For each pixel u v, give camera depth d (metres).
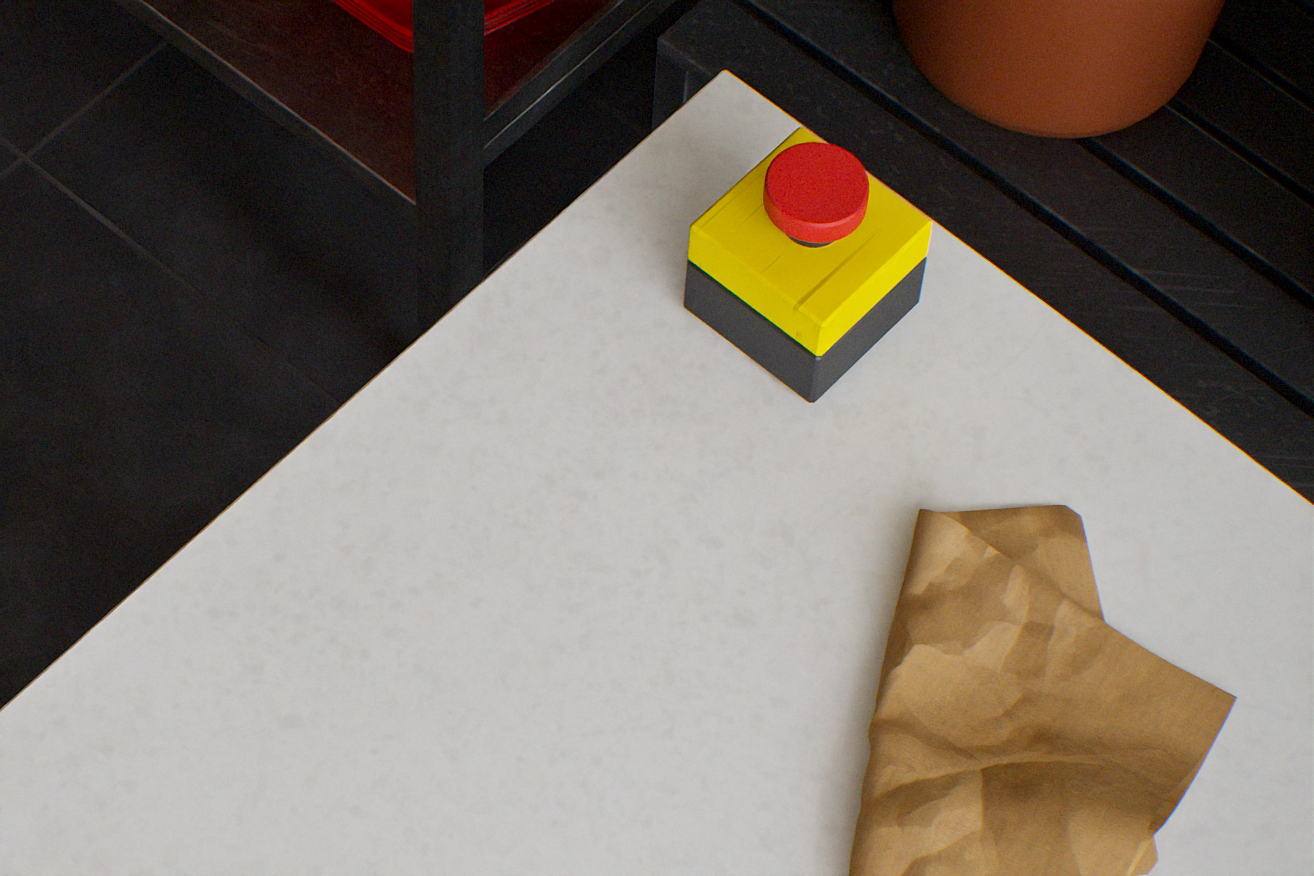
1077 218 1.913
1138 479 1.333
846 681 1.291
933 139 1.953
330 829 1.264
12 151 2.353
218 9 2.153
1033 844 1.235
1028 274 1.894
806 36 1.980
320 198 2.326
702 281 1.350
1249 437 1.838
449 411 1.354
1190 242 1.903
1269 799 1.262
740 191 1.338
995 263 1.898
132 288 2.292
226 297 2.287
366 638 1.304
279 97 2.116
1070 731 1.273
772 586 1.312
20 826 1.267
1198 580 1.309
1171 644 1.296
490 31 2.112
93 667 1.300
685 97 2.004
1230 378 1.857
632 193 1.405
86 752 1.282
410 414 1.354
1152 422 1.346
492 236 2.307
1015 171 1.929
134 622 1.309
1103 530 1.321
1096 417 1.347
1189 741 1.272
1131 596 1.306
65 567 2.186
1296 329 1.873
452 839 1.261
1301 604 1.303
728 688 1.290
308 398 2.246
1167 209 1.915
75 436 2.235
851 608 1.306
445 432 1.349
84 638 1.306
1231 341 1.870
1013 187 1.926
